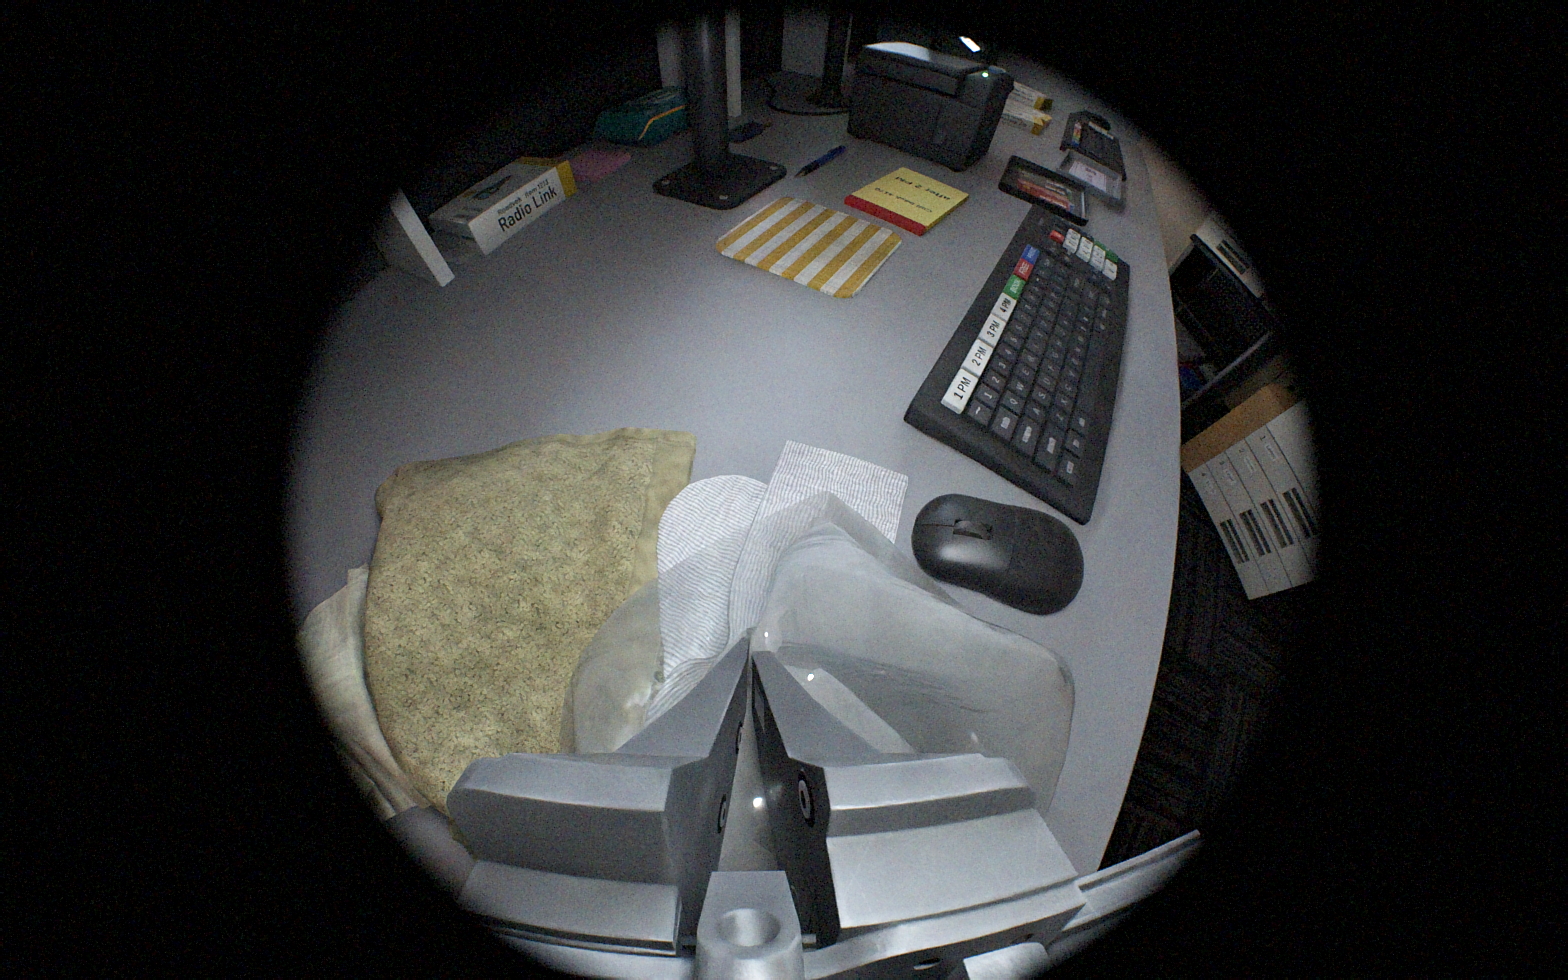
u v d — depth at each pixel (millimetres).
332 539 215
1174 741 1046
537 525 201
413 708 145
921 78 383
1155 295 404
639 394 277
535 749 169
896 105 428
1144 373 335
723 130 355
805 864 53
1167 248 1605
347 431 250
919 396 263
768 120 517
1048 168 543
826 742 68
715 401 278
